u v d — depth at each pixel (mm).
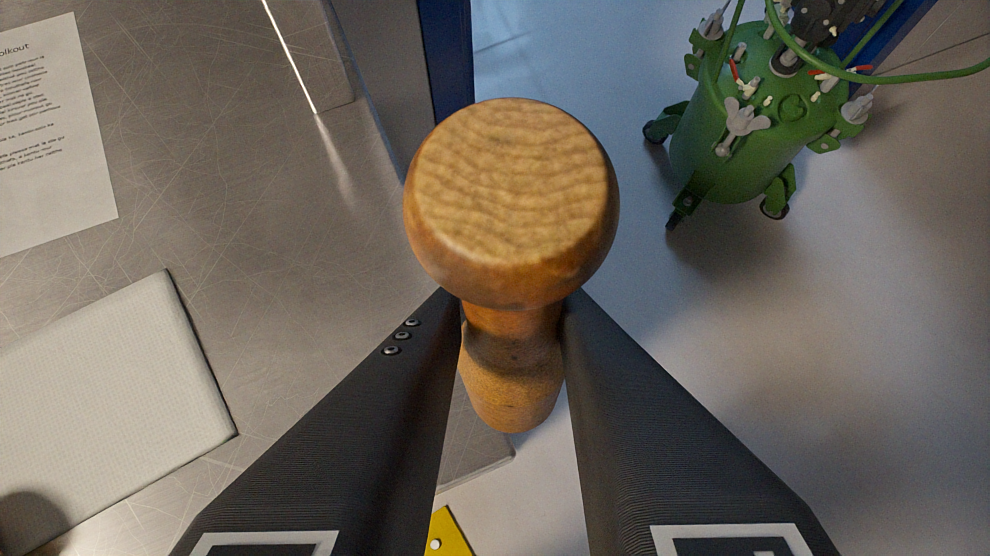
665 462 66
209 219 370
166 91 402
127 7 427
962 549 1135
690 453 68
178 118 395
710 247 1347
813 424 1213
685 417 75
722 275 1324
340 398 85
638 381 85
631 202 1385
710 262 1335
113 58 411
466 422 328
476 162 76
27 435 321
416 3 663
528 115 79
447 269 75
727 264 1333
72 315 344
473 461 321
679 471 65
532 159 76
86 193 375
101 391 329
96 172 380
